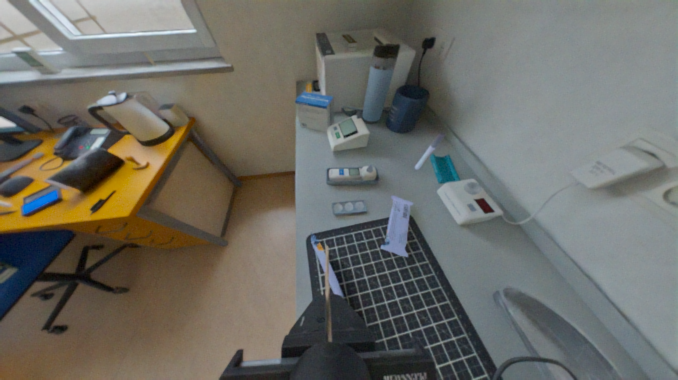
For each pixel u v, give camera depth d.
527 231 0.381
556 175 0.342
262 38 0.752
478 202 0.380
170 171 0.896
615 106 0.267
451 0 0.536
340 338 0.119
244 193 1.530
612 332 0.279
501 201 0.430
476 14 0.464
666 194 0.233
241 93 0.943
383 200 0.446
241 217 1.386
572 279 0.318
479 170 0.479
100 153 0.689
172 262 1.186
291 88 0.953
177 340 0.938
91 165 0.665
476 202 0.381
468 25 0.490
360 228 0.398
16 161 0.798
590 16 0.281
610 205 0.282
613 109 0.269
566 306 0.304
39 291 1.002
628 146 0.255
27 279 0.752
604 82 0.274
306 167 0.524
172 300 1.051
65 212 0.623
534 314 0.294
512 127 0.409
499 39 0.415
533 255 0.357
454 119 0.575
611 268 0.288
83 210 0.627
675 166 0.223
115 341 0.941
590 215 0.304
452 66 0.559
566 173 0.328
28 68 0.823
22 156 0.816
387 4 0.709
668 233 0.237
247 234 1.297
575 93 0.306
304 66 0.867
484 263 0.349
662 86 0.229
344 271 0.343
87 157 0.665
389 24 0.766
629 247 0.268
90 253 1.236
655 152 0.235
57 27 0.708
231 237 1.286
